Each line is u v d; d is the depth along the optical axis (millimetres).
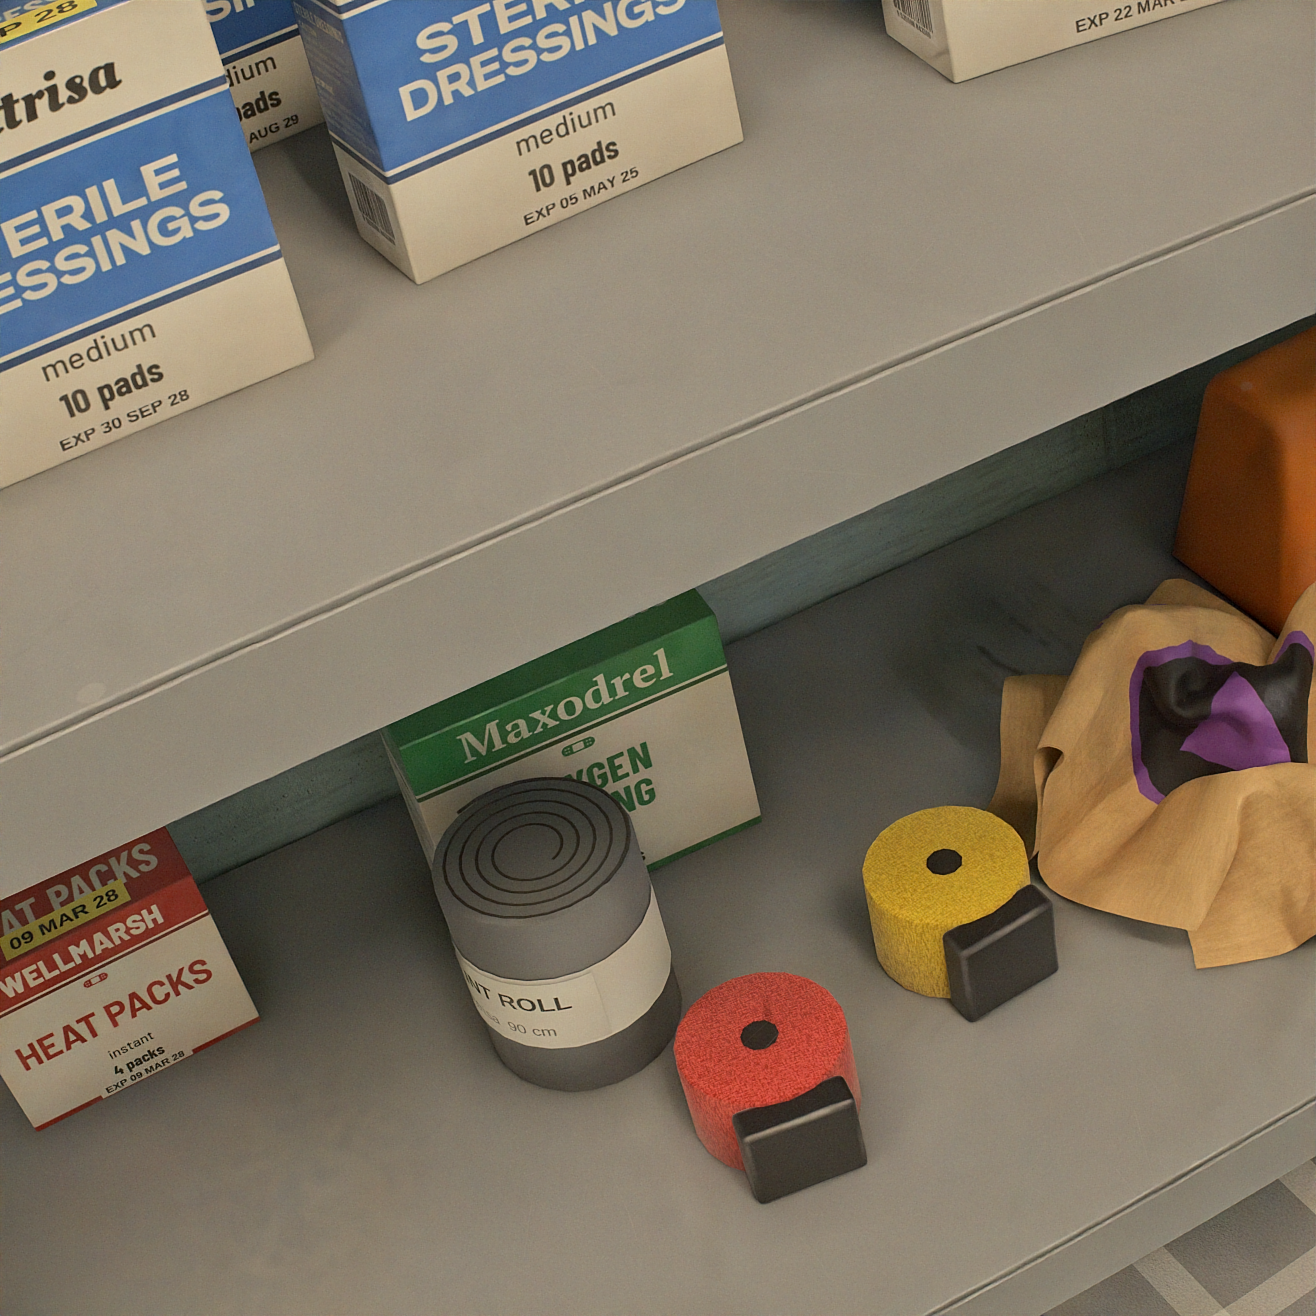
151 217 588
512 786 952
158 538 580
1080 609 1140
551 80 641
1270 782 928
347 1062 997
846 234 633
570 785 945
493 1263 898
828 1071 882
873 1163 902
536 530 558
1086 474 1227
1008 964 935
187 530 580
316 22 619
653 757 1015
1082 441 1212
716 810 1049
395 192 634
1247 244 609
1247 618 1090
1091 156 644
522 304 635
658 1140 932
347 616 547
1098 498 1206
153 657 541
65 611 563
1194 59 682
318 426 606
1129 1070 913
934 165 655
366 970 1039
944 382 589
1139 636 985
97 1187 963
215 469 600
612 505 564
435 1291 891
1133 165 636
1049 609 1144
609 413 584
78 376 605
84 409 612
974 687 1110
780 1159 877
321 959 1049
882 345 585
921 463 600
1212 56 682
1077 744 968
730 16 764
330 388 620
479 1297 885
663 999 955
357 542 561
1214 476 1075
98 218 582
